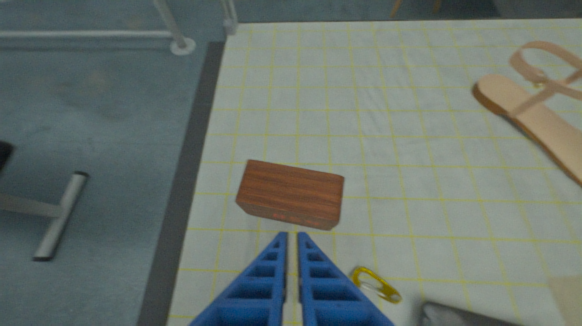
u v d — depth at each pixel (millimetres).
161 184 1073
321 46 371
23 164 1149
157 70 1387
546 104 307
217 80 350
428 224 249
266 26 398
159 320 224
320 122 310
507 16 1417
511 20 379
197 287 232
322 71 349
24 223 1021
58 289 903
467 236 242
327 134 302
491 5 1512
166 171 1100
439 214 253
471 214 251
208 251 247
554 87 237
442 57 351
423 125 301
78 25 1603
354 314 59
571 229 241
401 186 268
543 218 247
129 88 1334
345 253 240
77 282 911
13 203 808
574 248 233
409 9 1529
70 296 891
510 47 353
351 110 316
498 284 223
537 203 253
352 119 310
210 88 347
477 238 241
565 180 263
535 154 278
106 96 1316
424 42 366
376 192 266
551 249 234
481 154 281
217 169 287
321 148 293
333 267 80
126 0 1705
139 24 1580
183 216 267
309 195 194
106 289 896
